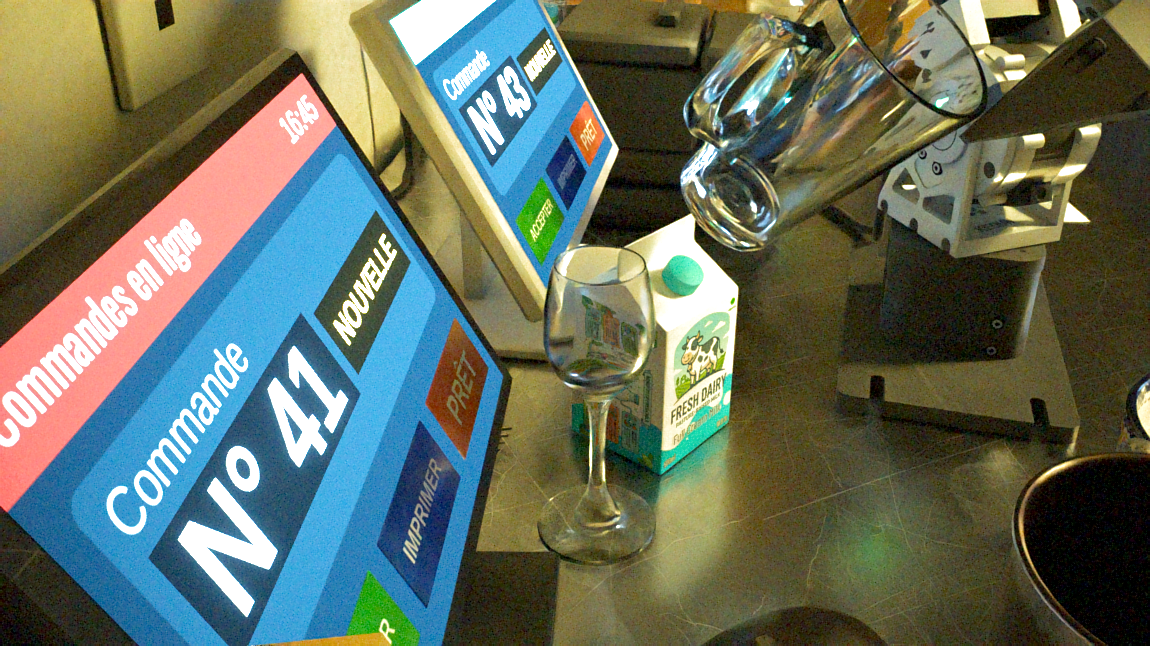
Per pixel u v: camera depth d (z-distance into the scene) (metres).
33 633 0.197
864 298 0.669
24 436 0.209
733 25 0.883
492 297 0.656
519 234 0.529
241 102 0.348
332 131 0.403
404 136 0.869
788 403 0.574
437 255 0.709
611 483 0.504
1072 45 0.390
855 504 0.497
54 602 0.201
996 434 0.555
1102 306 0.695
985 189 0.553
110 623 0.210
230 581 0.245
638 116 0.836
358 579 0.295
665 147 0.844
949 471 0.524
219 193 0.312
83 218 0.255
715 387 0.530
